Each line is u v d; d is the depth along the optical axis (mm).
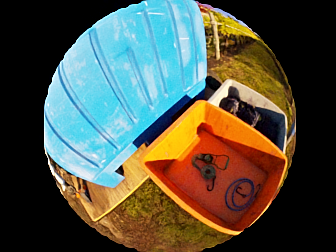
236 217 305
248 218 224
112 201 531
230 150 525
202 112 543
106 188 589
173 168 534
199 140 597
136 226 810
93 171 386
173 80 486
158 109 516
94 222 736
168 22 279
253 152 420
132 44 263
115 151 442
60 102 178
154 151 422
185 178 494
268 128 534
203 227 716
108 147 403
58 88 150
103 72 256
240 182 410
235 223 279
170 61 411
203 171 474
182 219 830
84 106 259
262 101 588
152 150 412
